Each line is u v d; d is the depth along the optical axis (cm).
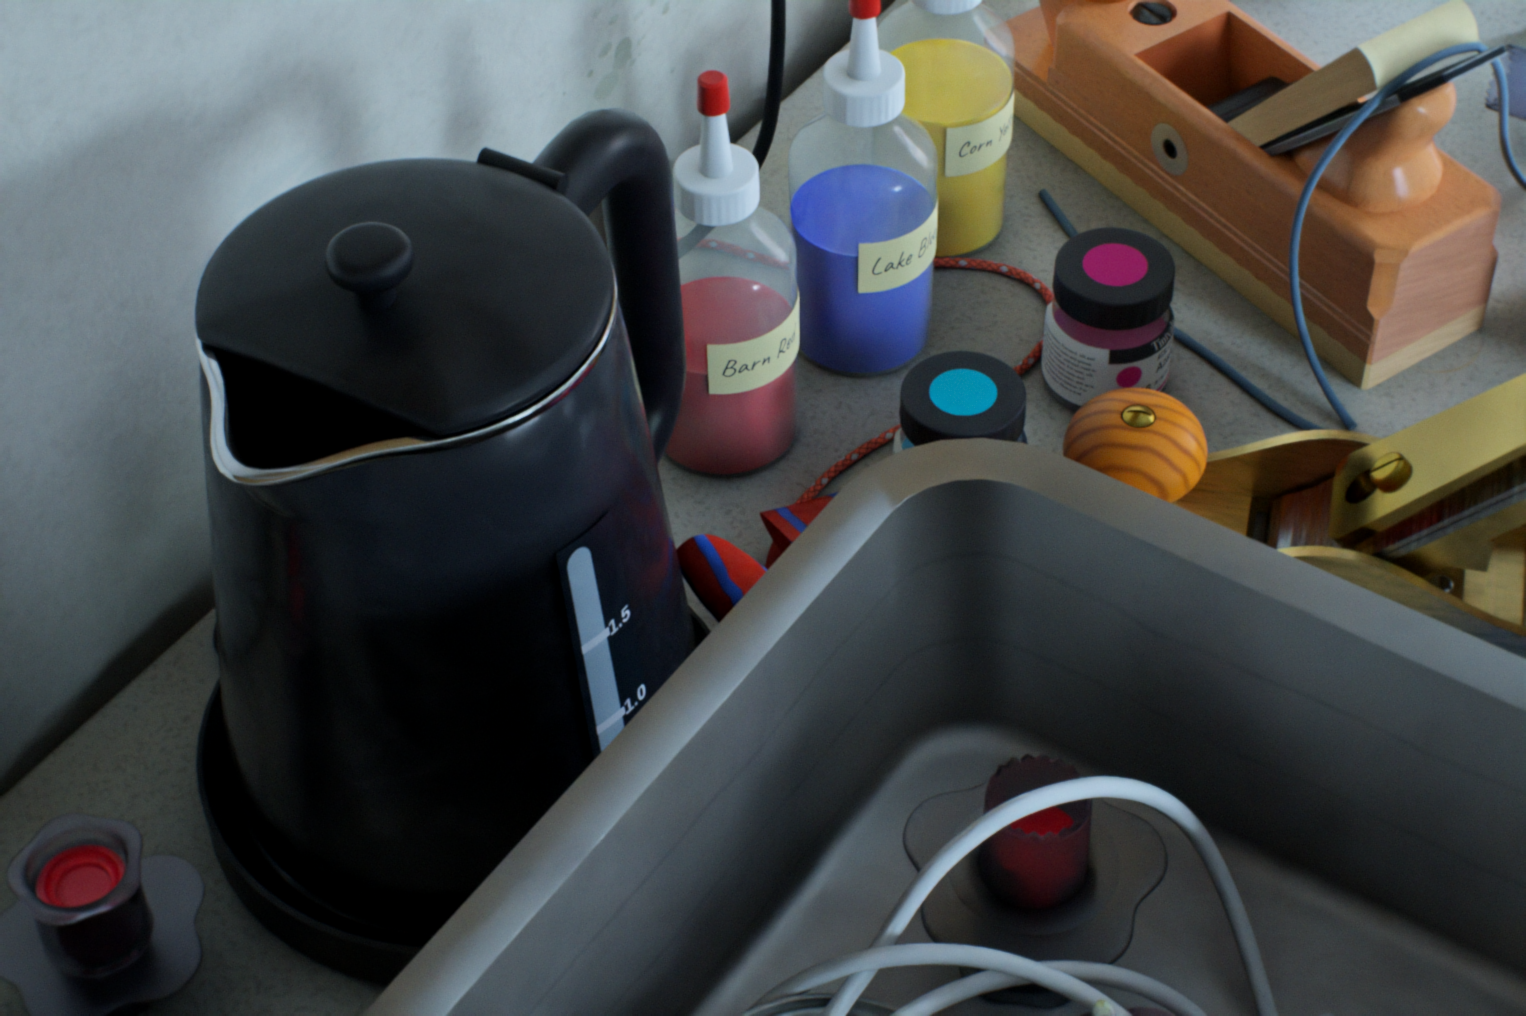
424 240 77.1
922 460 76.8
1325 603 72.7
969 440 77.3
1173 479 93.6
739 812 73.7
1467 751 71.9
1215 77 112.2
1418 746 72.8
